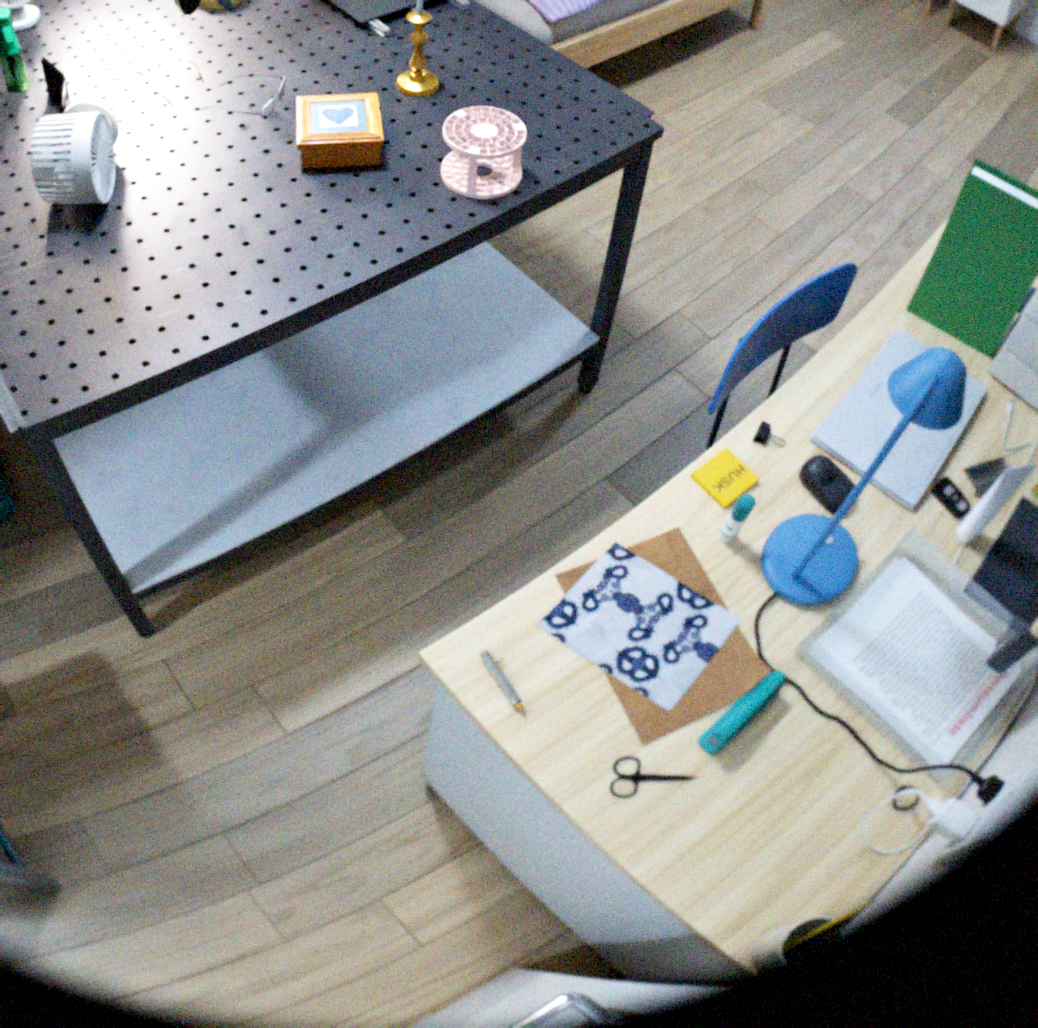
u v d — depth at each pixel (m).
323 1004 0.813
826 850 0.591
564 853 0.798
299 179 1.586
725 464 1.128
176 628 1.567
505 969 0.885
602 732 0.800
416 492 1.904
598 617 0.942
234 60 1.931
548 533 1.795
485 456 1.990
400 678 1.489
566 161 1.632
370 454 1.744
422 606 1.642
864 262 2.500
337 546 1.774
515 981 0.749
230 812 1.197
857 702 0.769
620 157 1.668
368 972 0.886
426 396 1.879
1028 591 0.826
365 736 1.369
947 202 2.722
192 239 1.446
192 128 1.715
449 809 1.220
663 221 2.712
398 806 1.228
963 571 0.901
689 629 0.912
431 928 0.978
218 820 1.178
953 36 3.775
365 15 2.049
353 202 1.534
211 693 1.437
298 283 1.366
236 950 0.914
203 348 1.245
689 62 3.535
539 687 0.863
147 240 1.440
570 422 2.070
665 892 0.591
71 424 1.157
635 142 1.680
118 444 1.733
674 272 2.515
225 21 2.080
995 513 0.900
